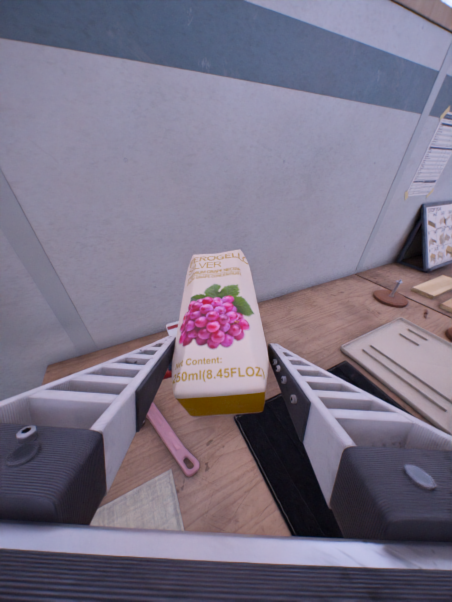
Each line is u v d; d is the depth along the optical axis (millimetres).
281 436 400
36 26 275
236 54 382
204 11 336
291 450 380
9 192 346
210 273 123
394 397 471
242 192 533
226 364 80
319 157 579
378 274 1004
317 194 646
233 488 338
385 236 957
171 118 391
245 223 586
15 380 528
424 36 525
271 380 509
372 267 1060
